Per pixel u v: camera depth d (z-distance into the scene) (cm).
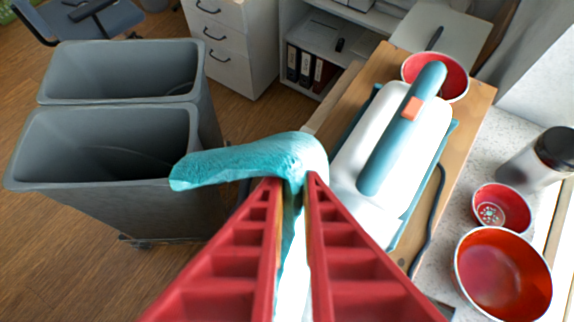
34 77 215.0
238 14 145.4
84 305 150.4
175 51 111.3
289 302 14.7
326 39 172.6
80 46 107.9
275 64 198.9
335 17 180.6
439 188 42.8
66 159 106.7
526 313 47.4
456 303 52.2
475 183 62.0
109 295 152.4
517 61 73.2
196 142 99.5
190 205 104.9
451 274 49.8
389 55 54.7
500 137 66.8
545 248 56.2
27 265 158.8
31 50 226.5
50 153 99.7
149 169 129.3
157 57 113.9
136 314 148.6
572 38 53.1
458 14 84.6
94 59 113.2
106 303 150.8
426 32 81.5
